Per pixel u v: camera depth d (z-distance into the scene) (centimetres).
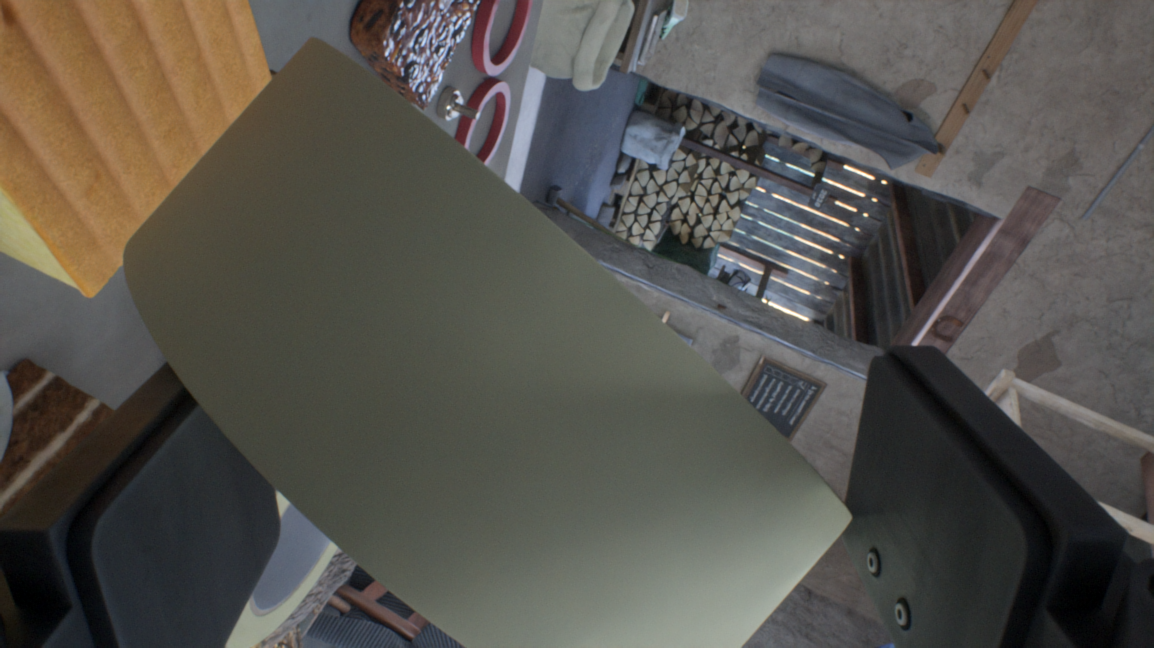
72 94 16.0
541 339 7.6
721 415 8.0
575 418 7.7
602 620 8.2
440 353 7.6
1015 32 273.4
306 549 38.5
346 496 7.6
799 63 300.1
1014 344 339.8
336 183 8.2
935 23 283.4
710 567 8.6
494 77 54.6
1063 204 301.3
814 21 298.5
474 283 7.6
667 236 727.4
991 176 305.3
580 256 7.6
